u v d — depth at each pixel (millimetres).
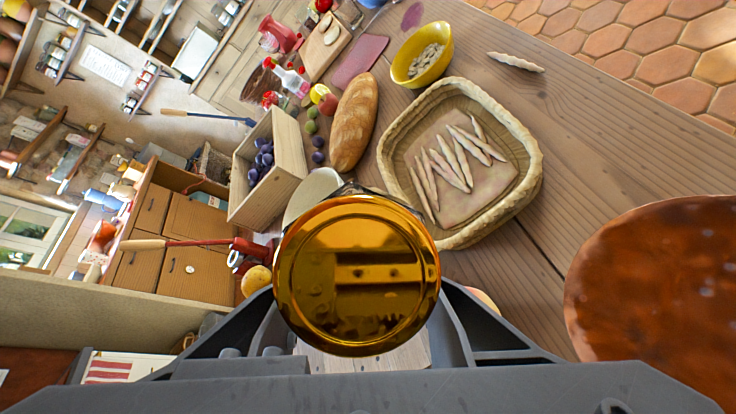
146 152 3076
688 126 351
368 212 89
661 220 237
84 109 3140
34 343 1930
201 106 3427
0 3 2329
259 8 2586
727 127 916
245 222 922
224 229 2911
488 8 1877
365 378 50
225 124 3646
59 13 2499
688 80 1030
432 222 531
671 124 362
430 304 93
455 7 754
